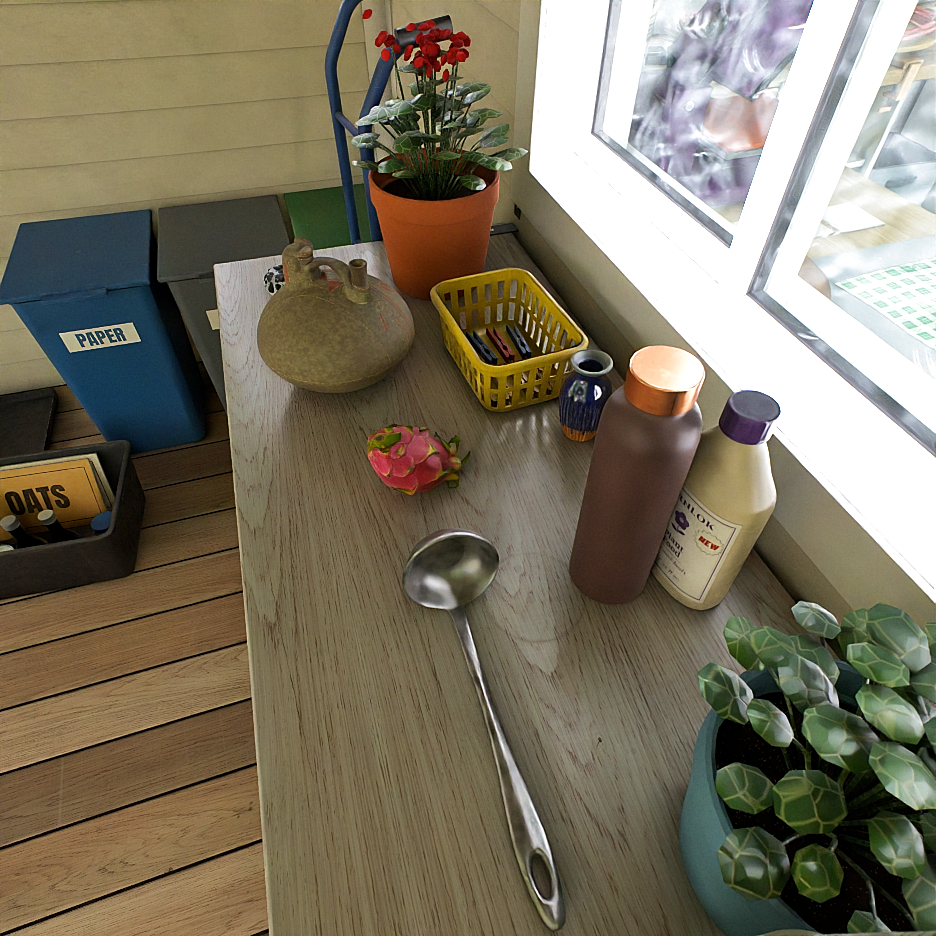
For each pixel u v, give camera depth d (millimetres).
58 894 1192
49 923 1164
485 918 453
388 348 761
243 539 678
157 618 1574
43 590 1618
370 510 705
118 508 1560
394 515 700
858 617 385
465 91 833
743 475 500
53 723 1403
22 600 1614
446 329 859
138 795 1303
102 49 1605
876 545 530
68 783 1320
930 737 303
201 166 1849
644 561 573
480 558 618
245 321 954
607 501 523
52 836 1256
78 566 1573
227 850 1237
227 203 1848
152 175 1828
